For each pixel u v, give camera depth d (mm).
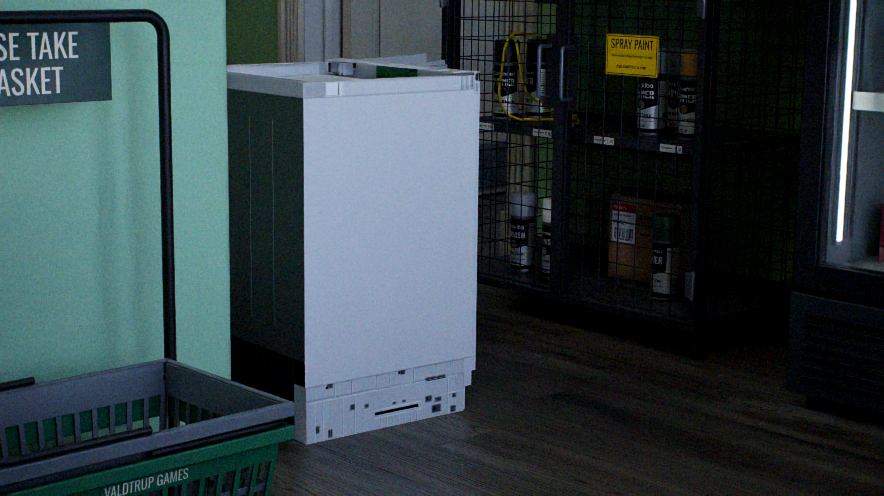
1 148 2126
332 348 2759
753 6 3356
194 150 2344
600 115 4002
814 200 2920
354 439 2791
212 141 2364
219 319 2421
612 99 4069
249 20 5225
